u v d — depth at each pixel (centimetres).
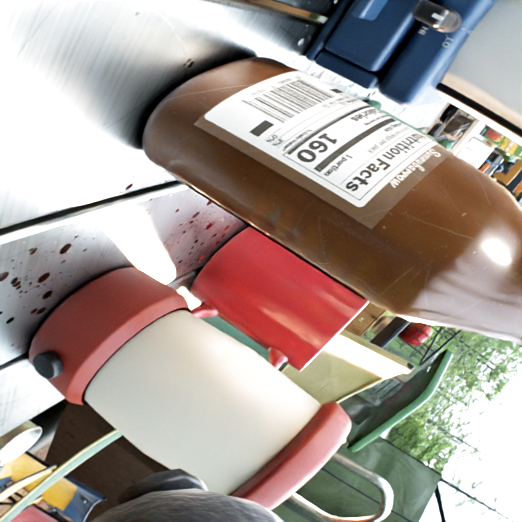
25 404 28.0
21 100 12.1
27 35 10.4
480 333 16.2
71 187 17.0
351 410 155.1
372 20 19.6
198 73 17.5
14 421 28.4
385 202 14.9
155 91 16.4
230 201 16.9
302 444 20.6
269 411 21.6
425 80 20.4
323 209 15.2
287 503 162.5
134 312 22.6
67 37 11.5
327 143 15.8
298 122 16.1
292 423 21.6
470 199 15.6
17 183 14.5
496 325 15.5
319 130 16.0
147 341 22.4
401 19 19.1
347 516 161.9
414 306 15.3
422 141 17.1
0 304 18.6
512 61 18.7
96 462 207.7
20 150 13.5
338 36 20.7
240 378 22.2
